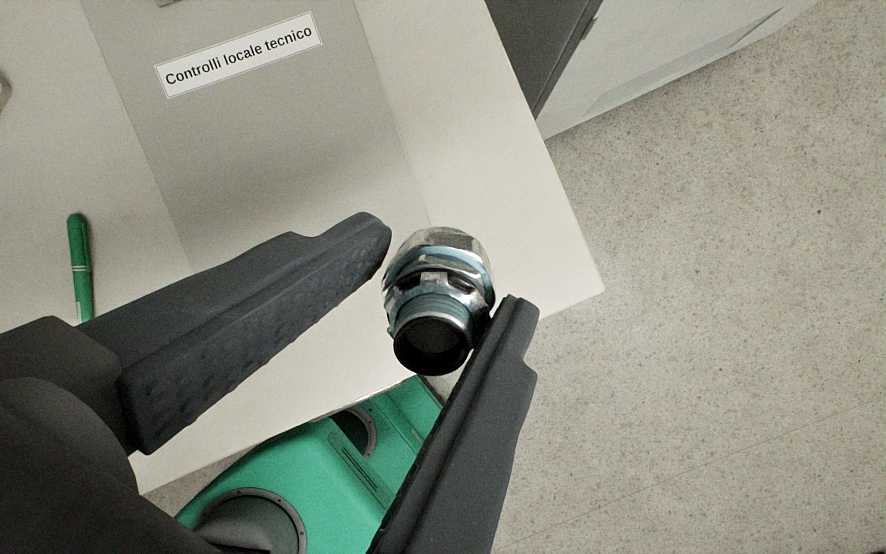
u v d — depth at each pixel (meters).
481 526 0.052
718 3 0.642
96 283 0.352
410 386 1.119
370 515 0.610
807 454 1.258
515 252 0.347
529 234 0.346
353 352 0.354
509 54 0.821
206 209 0.344
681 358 1.241
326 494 0.605
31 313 0.354
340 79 0.335
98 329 0.055
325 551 0.611
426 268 0.098
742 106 1.189
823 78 1.183
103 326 0.055
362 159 0.340
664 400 1.251
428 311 0.088
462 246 0.105
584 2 0.485
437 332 0.109
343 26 0.333
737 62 1.181
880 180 1.201
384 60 0.337
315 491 0.604
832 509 1.269
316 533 0.609
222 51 0.335
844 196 1.204
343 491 0.605
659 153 1.200
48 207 0.348
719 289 1.226
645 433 1.258
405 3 0.334
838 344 1.234
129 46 0.335
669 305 1.230
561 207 0.344
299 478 0.603
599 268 1.225
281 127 0.339
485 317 0.102
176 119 0.339
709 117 1.192
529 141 0.340
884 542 1.274
